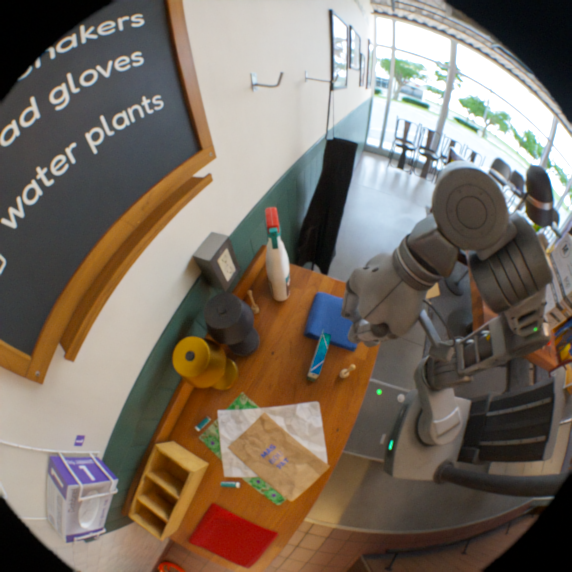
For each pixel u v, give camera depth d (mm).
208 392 520
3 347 73
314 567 573
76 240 159
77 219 150
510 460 167
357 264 1793
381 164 2797
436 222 129
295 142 605
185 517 324
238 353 546
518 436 186
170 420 446
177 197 257
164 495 352
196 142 263
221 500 364
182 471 399
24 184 67
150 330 343
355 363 533
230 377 513
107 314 243
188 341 380
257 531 309
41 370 128
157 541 458
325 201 920
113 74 79
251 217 534
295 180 739
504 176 1625
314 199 851
